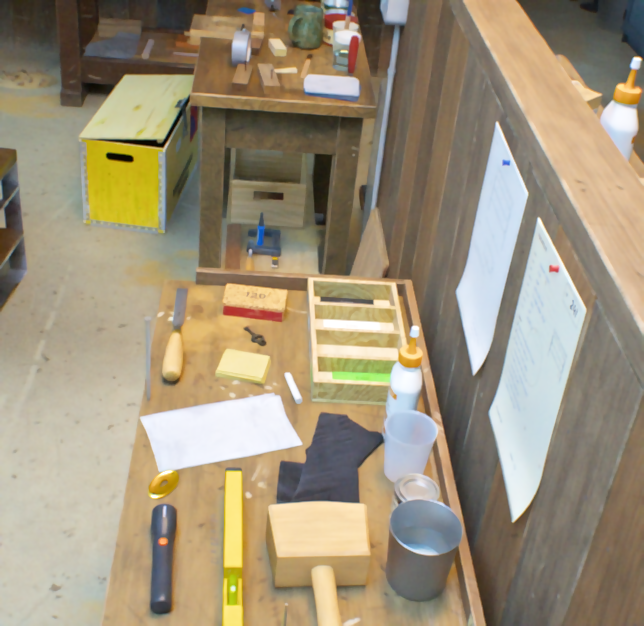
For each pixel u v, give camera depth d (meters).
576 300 1.002
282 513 1.215
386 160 2.464
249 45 2.692
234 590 1.132
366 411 1.495
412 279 1.990
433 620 1.176
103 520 2.321
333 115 2.547
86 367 2.801
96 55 4.326
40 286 3.125
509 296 1.259
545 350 1.094
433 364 1.727
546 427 1.075
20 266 3.170
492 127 1.395
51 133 4.088
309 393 1.518
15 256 3.151
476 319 1.419
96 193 3.404
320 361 1.548
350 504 1.239
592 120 1.233
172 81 3.719
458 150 1.616
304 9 2.863
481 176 1.446
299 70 2.710
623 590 0.846
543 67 1.387
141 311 3.061
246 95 2.519
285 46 2.867
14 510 2.321
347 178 2.684
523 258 1.205
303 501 1.298
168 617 1.144
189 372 1.535
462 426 1.481
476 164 1.482
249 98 2.512
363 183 3.966
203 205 2.715
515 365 1.209
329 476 1.347
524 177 1.219
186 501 1.302
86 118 4.248
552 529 1.041
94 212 3.447
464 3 1.632
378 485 1.362
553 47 5.689
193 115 3.731
